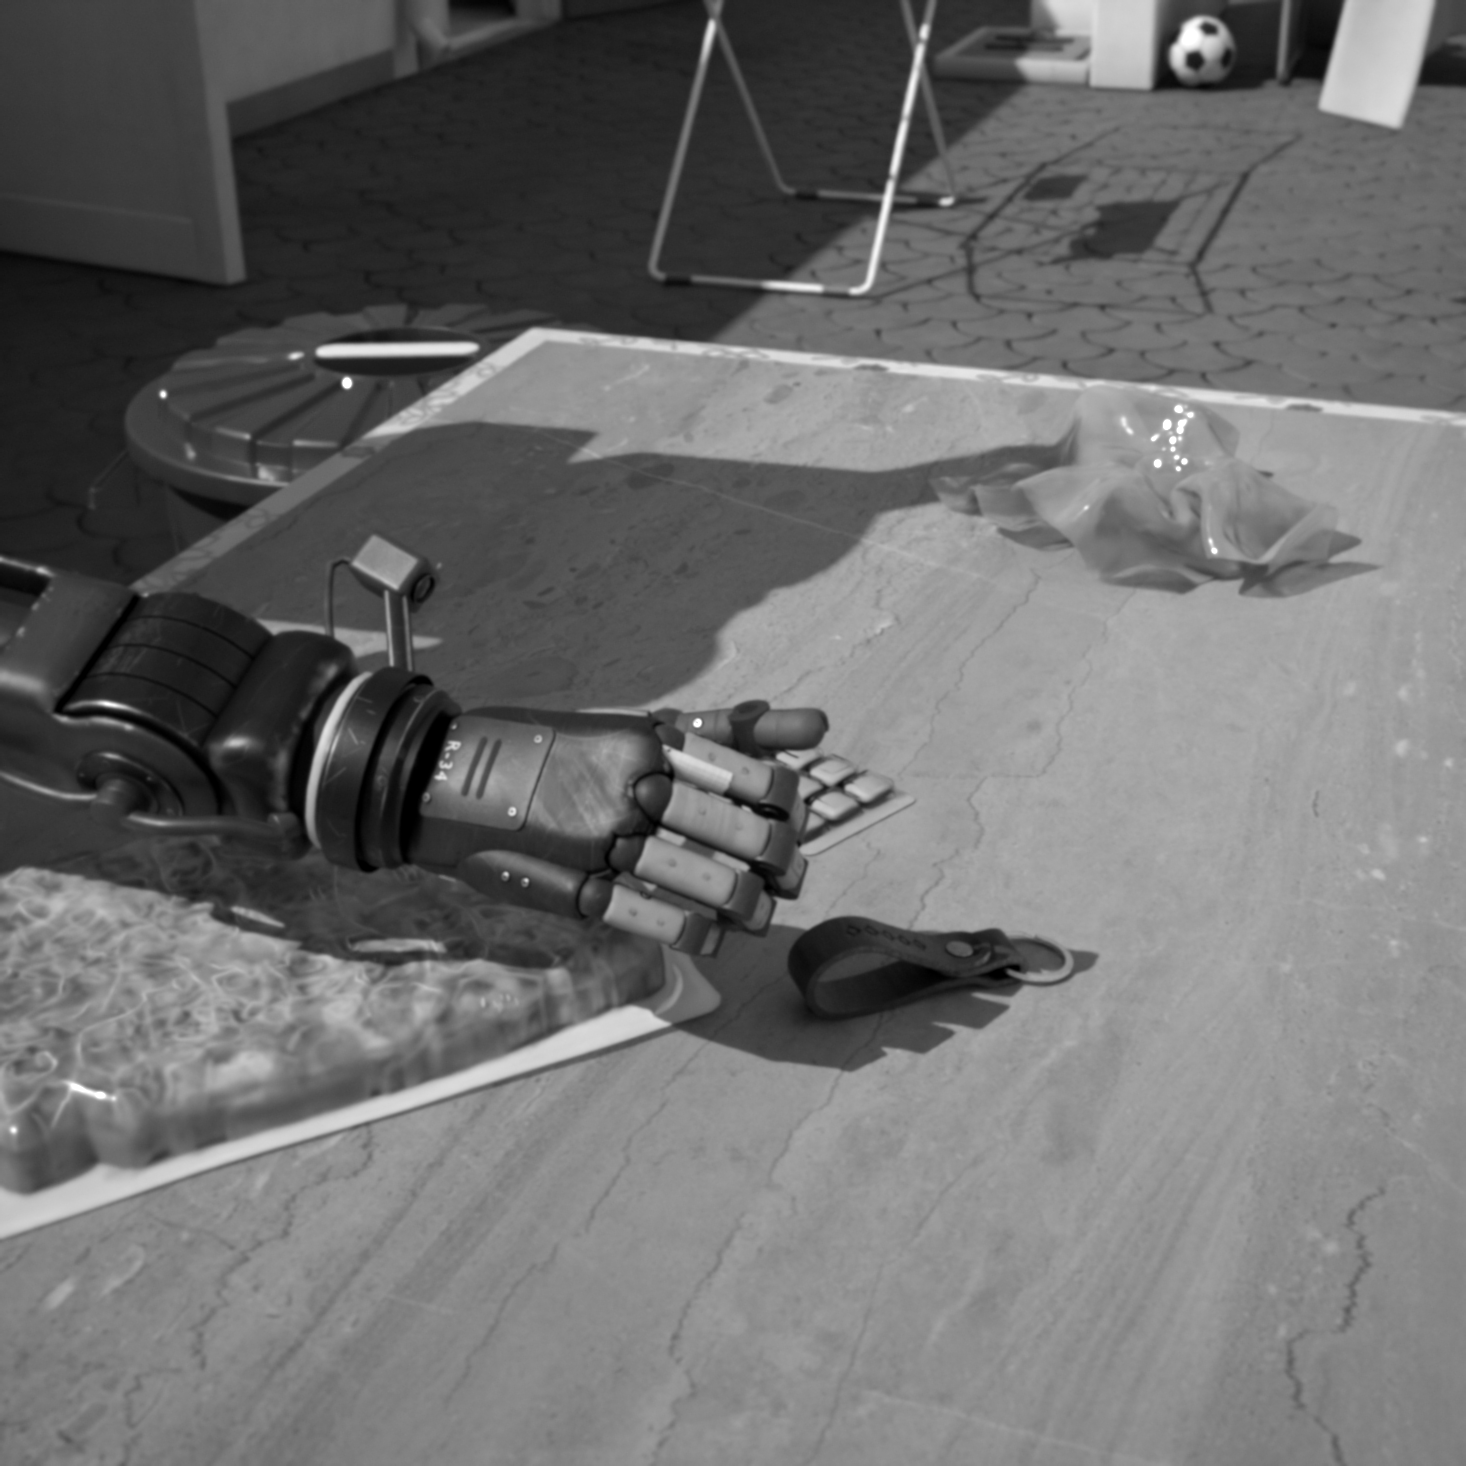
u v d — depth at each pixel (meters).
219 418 1.868
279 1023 0.674
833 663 0.973
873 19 8.142
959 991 0.732
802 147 5.962
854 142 6.027
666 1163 0.647
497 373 1.374
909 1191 0.635
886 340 4.255
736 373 1.374
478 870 0.655
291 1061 0.662
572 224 5.135
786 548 1.100
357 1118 0.668
